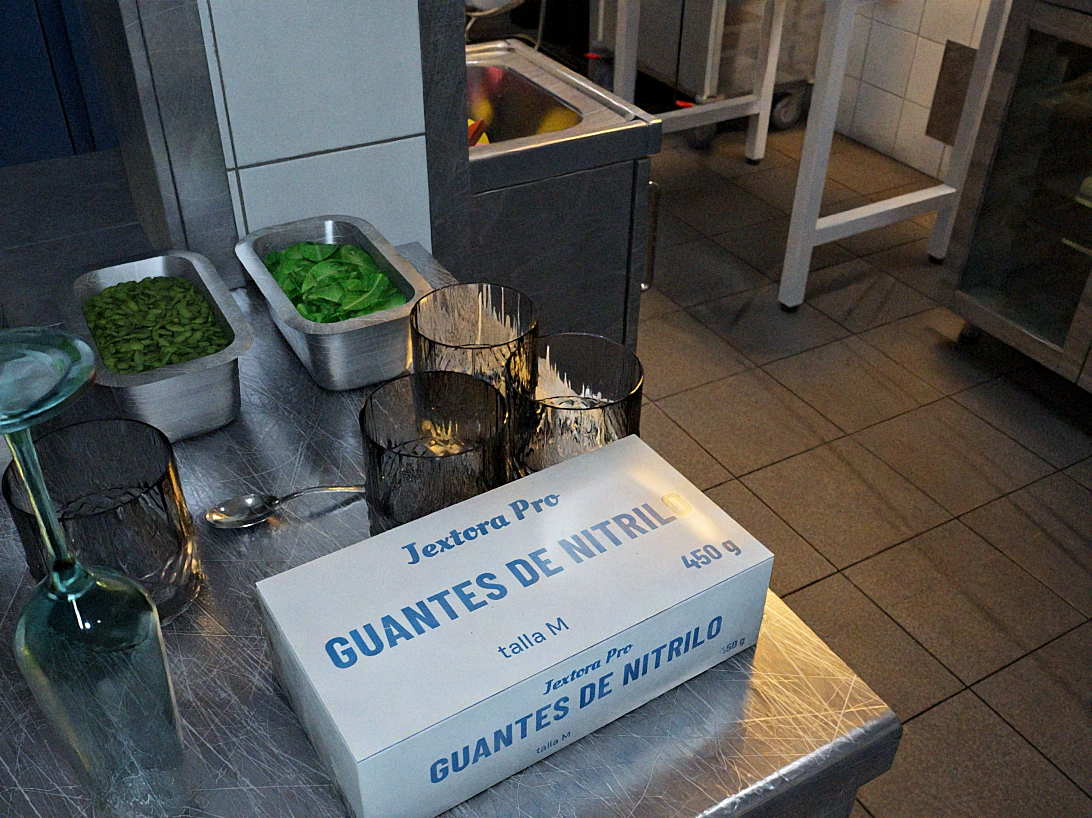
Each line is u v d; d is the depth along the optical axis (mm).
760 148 3371
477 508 548
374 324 699
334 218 827
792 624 572
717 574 511
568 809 477
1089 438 2221
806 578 1866
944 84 3201
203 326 709
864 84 3486
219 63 776
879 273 2809
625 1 2835
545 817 474
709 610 513
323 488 642
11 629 559
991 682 1681
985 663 1713
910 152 3395
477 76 1530
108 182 1032
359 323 697
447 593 497
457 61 868
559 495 557
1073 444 2203
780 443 2188
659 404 2296
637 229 1394
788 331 2557
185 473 668
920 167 3376
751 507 2021
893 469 2125
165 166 782
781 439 2200
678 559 519
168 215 803
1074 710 1639
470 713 446
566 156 1271
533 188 1271
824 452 2166
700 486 2070
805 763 500
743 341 2515
